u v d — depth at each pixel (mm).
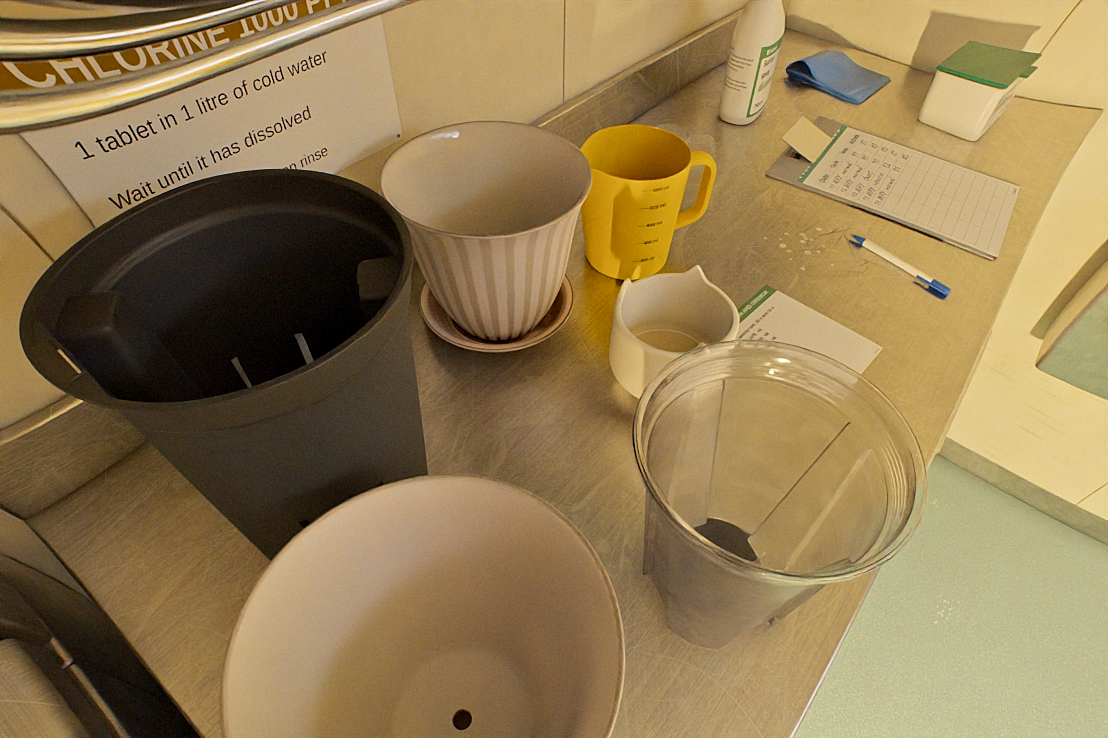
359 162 628
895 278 747
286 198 409
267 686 301
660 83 986
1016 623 1384
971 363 660
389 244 391
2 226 422
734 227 804
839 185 869
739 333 679
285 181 399
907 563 1478
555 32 759
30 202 425
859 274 749
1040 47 1045
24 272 441
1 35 177
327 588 348
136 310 385
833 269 754
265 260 436
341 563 350
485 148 624
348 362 309
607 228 681
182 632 460
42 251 443
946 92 957
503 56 711
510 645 433
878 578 1453
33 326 304
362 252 420
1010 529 1539
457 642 441
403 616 412
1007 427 1498
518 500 348
